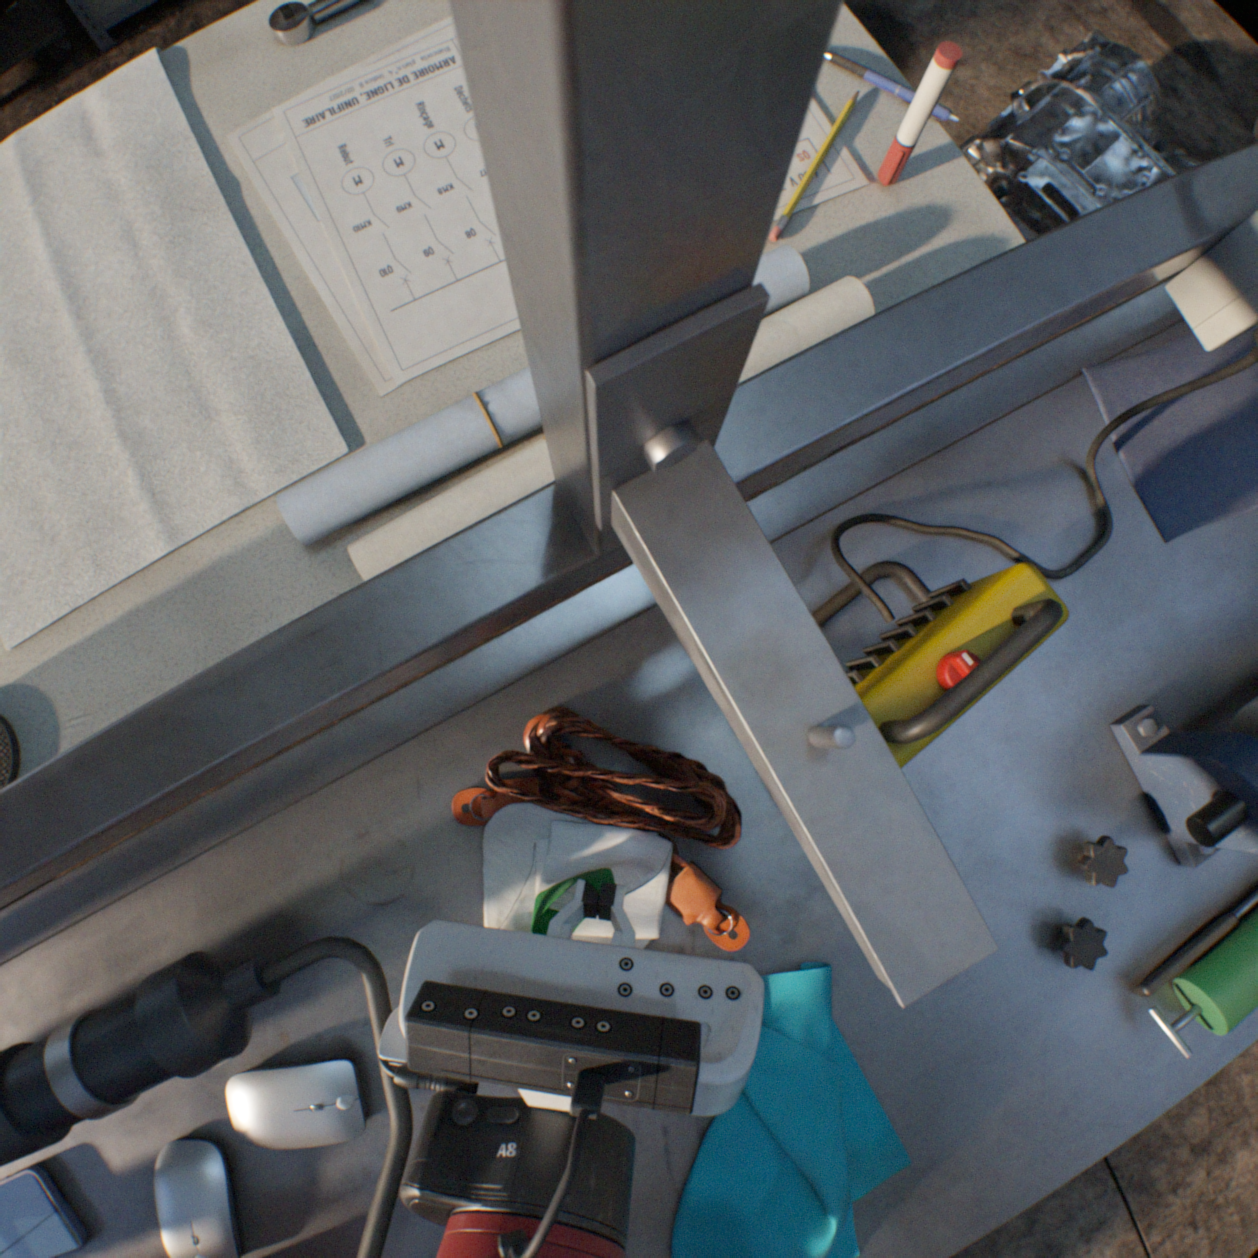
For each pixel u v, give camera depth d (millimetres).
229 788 564
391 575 312
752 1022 386
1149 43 1625
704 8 74
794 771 206
